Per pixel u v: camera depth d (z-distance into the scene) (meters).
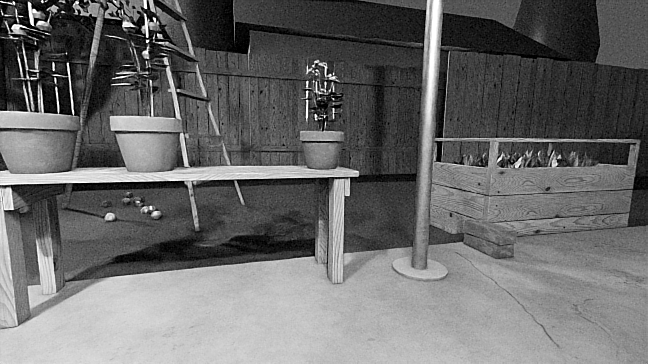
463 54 4.217
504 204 1.712
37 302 1.004
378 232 1.977
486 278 1.209
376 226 2.115
